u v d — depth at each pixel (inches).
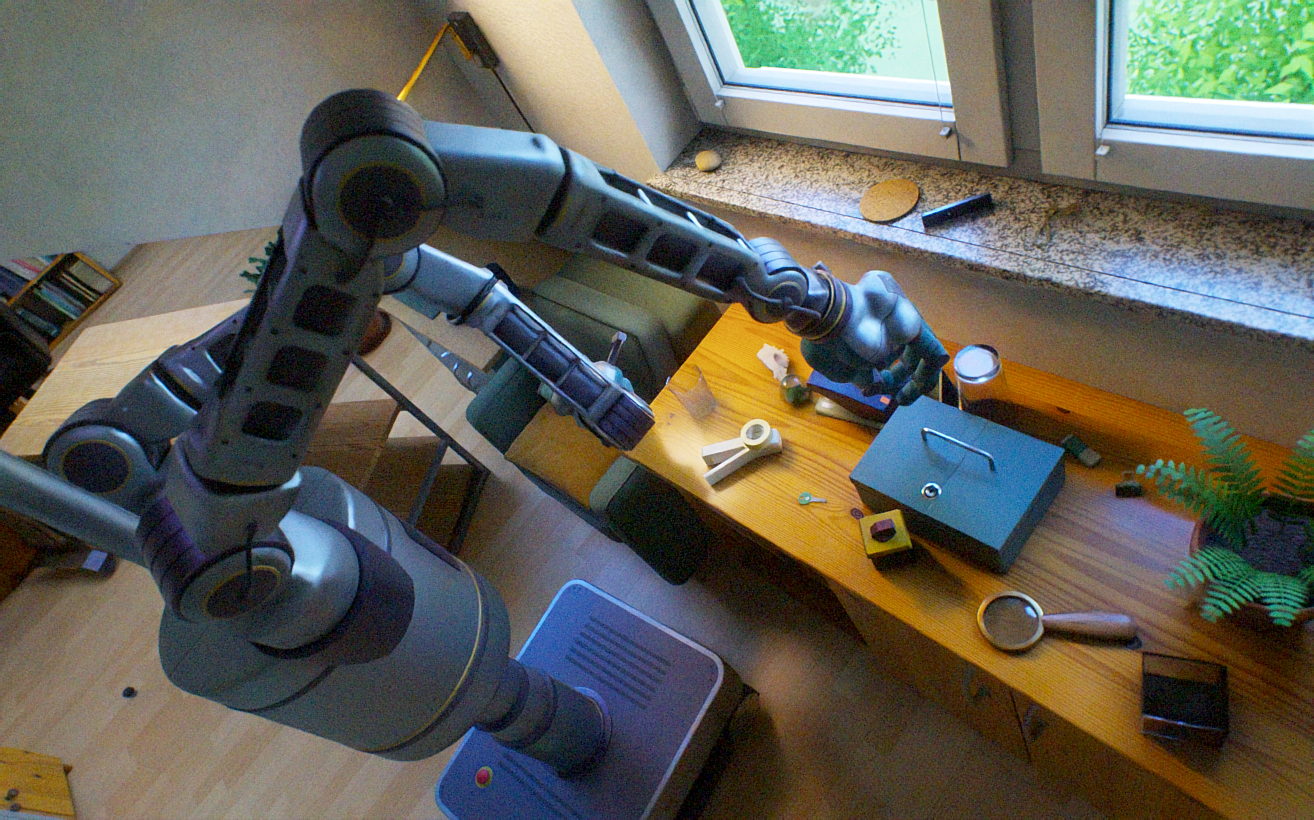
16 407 181.45
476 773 72.09
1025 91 40.88
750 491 54.56
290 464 30.09
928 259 46.52
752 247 34.49
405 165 23.80
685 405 61.67
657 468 59.36
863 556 48.27
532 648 77.13
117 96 55.66
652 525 72.09
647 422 48.38
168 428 42.43
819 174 53.92
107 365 91.86
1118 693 38.51
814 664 75.32
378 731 46.28
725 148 60.44
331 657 39.85
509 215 26.71
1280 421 40.40
